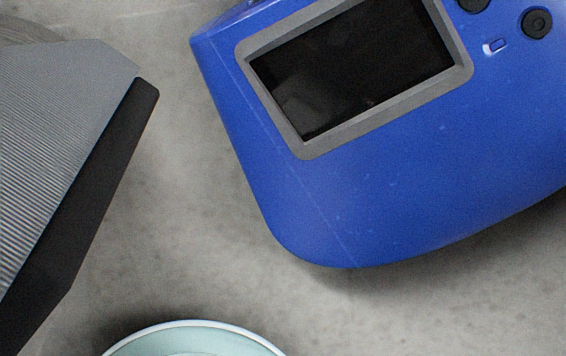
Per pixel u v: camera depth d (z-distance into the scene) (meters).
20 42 0.378
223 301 0.464
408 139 0.408
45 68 0.054
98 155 0.051
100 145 0.052
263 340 0.454
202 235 0.454
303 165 0.411
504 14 0.393
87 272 0.457
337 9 0.391
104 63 0.063
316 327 0.469
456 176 0.417
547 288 0.468
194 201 0.450
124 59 0.067
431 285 0.466
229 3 0.426
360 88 0.403
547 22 0.396
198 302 0.464
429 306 0.469
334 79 0.402
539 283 0.468
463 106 0.405
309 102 0.404
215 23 0.401
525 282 0.467
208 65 0.399
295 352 0.473
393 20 0.396
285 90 0.402
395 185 0.416
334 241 0.426
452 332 0.473
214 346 0.461
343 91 0.403
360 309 0.468
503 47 0.398
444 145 0.411
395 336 0.472
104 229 0.452
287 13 0.389
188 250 0.456
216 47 0.394
